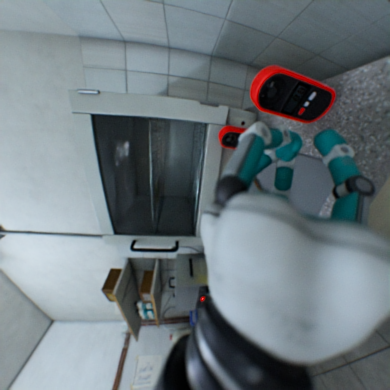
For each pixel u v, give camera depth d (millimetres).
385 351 460
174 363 54
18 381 841
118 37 418
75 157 595
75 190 664
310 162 171
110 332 1259
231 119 302
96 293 1091
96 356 1073
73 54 430
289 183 117
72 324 1249
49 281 949
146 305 886
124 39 429
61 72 447
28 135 516
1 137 497
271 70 114
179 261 614
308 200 173
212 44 430
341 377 593
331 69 435
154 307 790
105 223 351
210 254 78
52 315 1188
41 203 662
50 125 517
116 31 389
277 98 134
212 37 396
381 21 234
